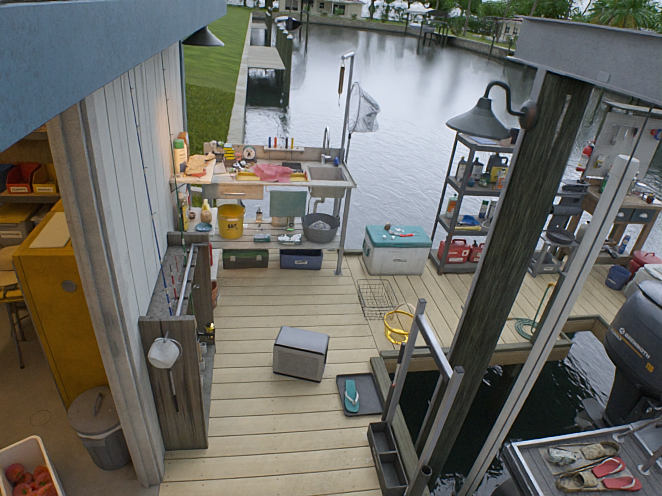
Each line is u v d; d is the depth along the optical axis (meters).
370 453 2.403
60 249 1.765
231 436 2.410
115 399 1.732
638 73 1.113
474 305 1.969
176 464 2.220
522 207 1.658
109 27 0.516
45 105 0.357
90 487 2.043
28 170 2.799
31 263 1.725
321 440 2.449
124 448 2.109
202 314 2.767
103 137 1.344
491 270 1.843
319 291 3.713
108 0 0.505
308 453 2.367
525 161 1.591
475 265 4.176
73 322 1.916
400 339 3.275
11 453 1.912
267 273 3.871
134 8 0.623
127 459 2.168
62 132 1.144
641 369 2.702
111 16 0.520
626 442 2.576
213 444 2.352
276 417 2.557
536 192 1.611
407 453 2.373
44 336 1.935
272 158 3.856
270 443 2.399
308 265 3.953
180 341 1.879
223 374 2.806
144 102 1.865
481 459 2.172
